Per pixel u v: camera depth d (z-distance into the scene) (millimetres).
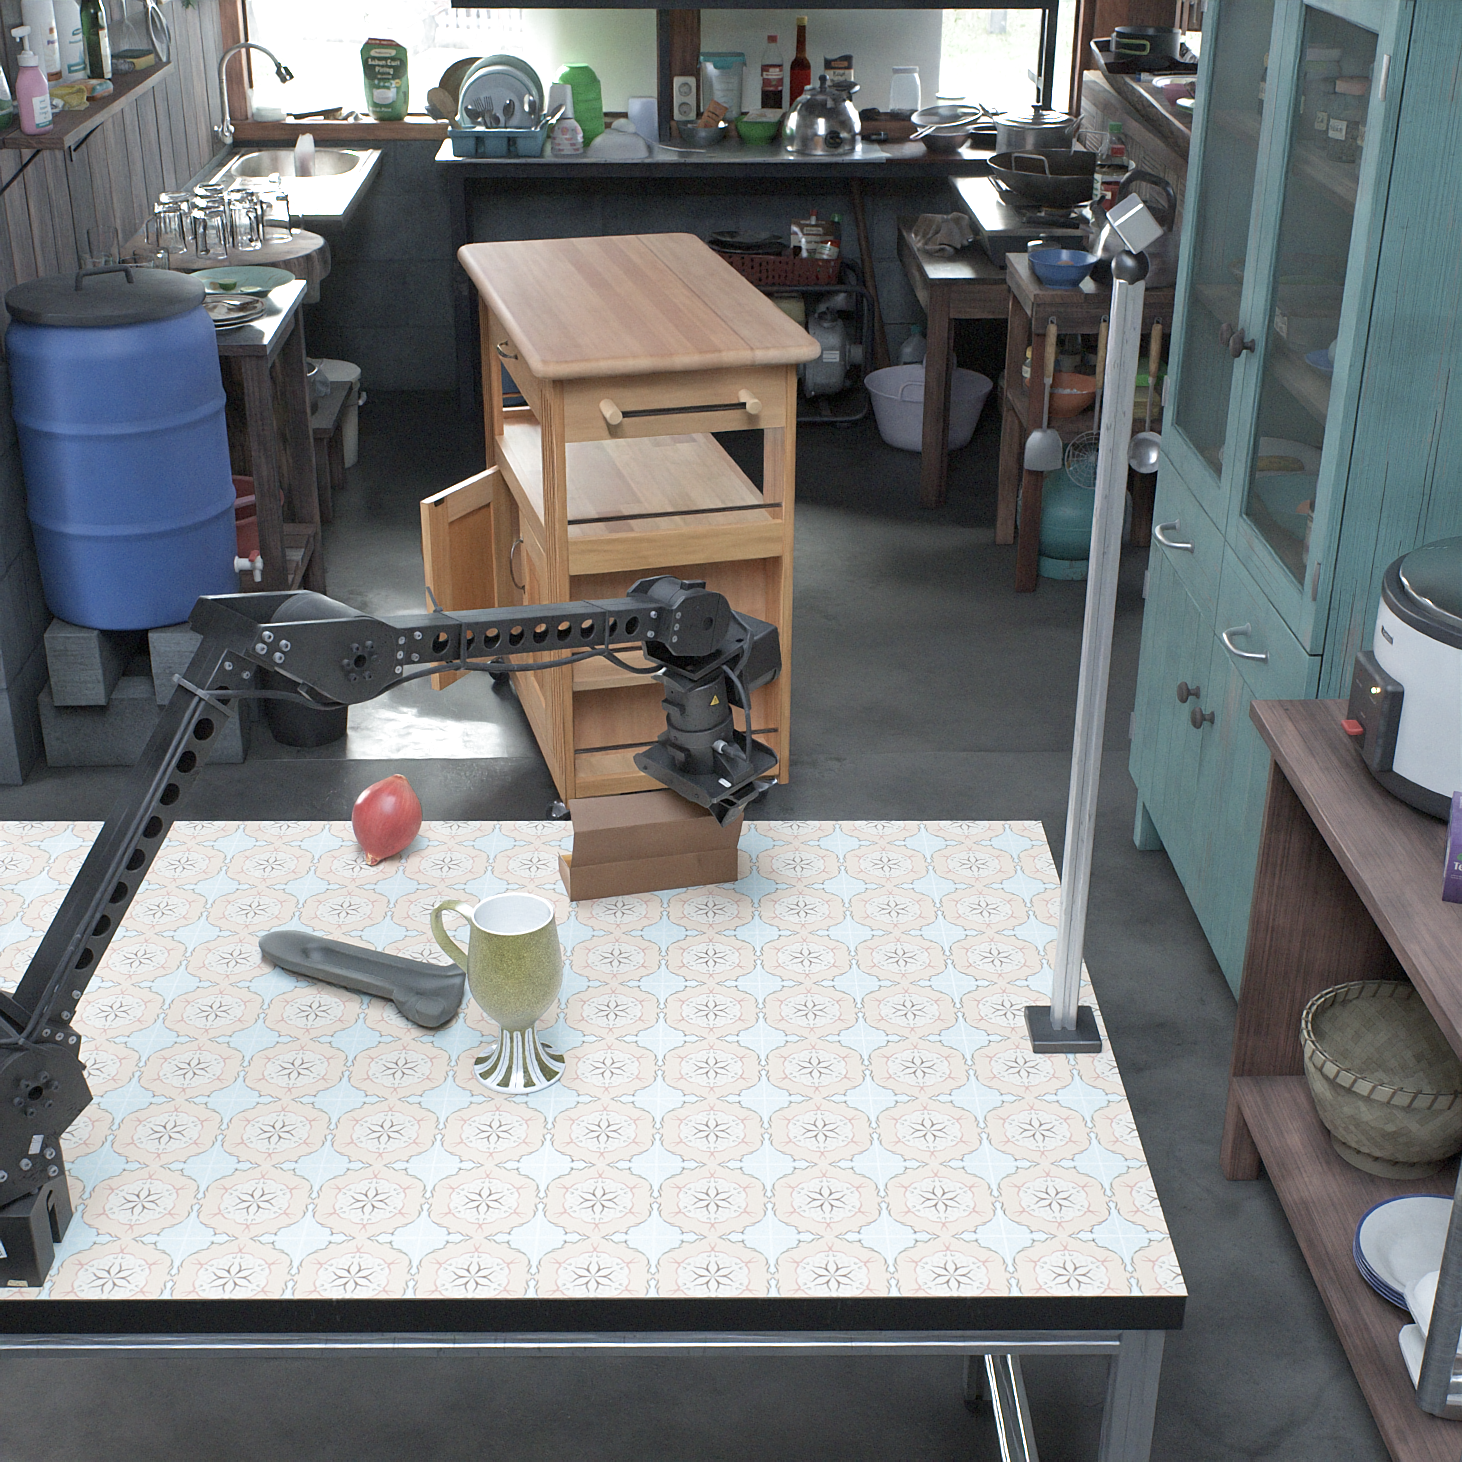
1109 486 1602
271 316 4262
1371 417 2554
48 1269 1542
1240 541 3002
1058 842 3786
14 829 2165
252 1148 1680
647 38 6164
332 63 12647
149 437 3742
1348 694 2718
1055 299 4562
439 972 1871
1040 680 4436
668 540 3565
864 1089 1757
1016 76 12308
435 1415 2489
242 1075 1771
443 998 1844
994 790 3972
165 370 3719
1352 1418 2492
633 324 3542
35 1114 1494
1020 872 2094
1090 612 1647
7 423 3898
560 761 3733
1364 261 2470
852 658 4536
